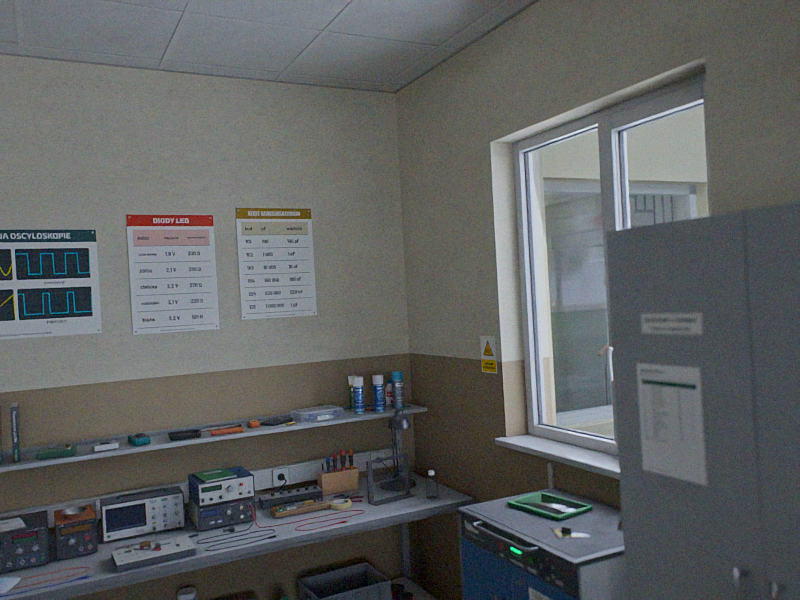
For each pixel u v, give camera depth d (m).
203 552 2.943
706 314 1.769
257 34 3.178
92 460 3.408
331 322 3.971
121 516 3.161
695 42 2.295
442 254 3.787
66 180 3.383
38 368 3.313
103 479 3.428
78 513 3.015
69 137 3.393
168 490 3.323
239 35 3.180
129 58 3.401
